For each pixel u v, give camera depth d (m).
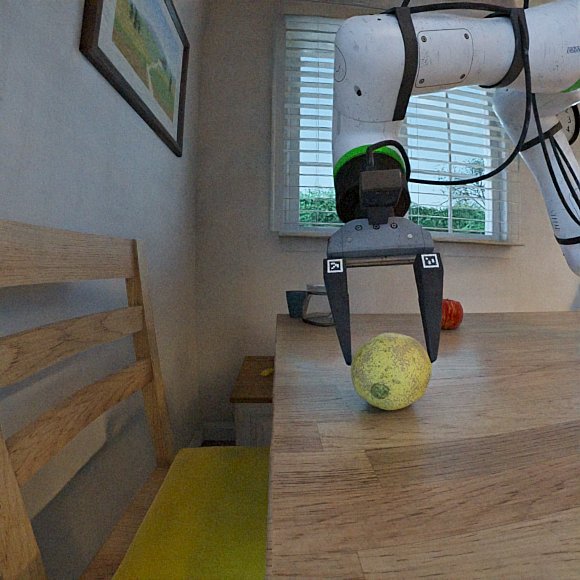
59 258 0.373
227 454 0.510
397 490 0.161
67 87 0.449
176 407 1.098
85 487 0.512
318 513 0.146
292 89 1.384
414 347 0.257
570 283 1.519
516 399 0.274
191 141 1.241
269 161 1.363
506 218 1.451
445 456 0.192
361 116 0.356
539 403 0.260
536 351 0.443
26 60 0.354
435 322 0.288
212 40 1.295
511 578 0.098
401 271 1.444
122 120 0.659
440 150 1.316
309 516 0.143
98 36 0.495
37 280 0.331
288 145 1.350
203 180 1.350
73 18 0.433
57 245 0.368
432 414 0.256
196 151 1.328
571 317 0.784
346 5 1.318
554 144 0.469
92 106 0.532
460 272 1.465
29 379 0.400
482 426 0.228
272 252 1.397
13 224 0.286
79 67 0.472
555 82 0.342
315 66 1.273
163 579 0.278
